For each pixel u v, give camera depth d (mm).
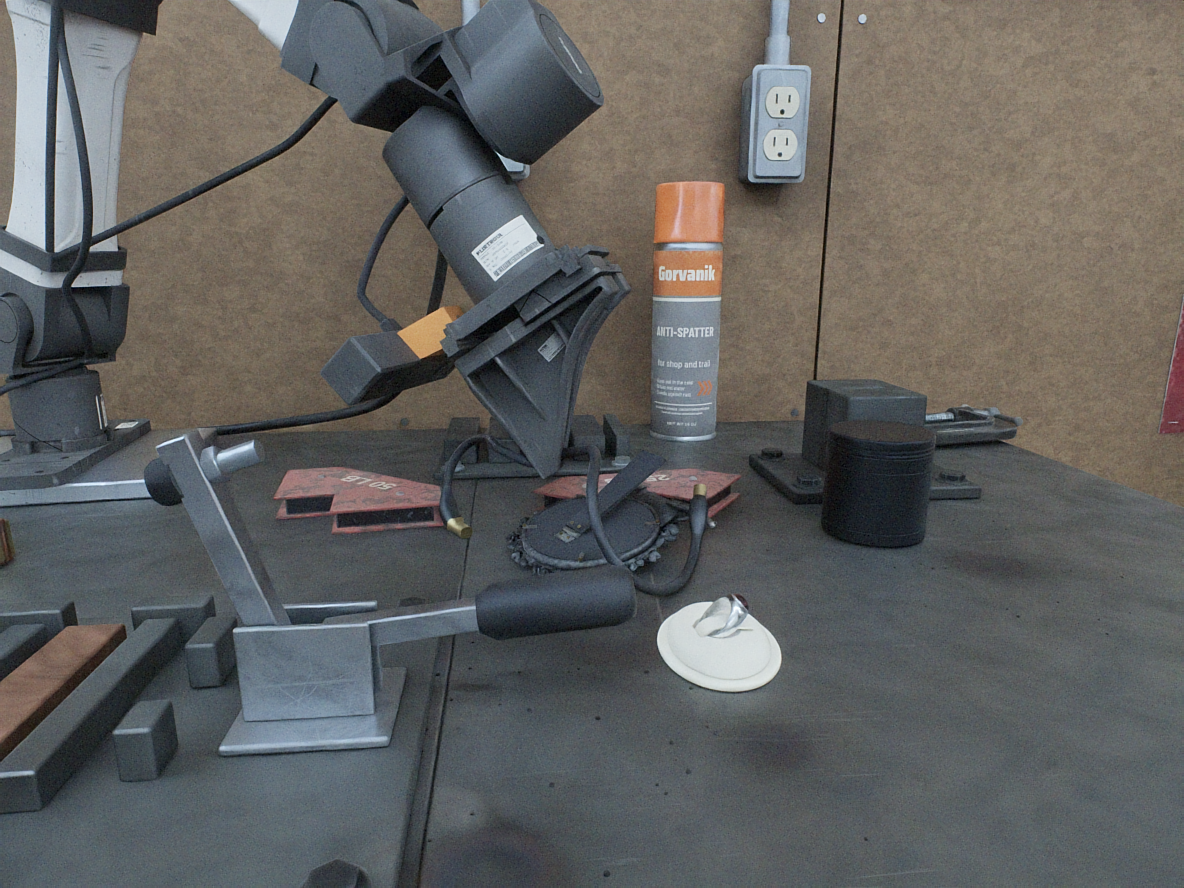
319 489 525
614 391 838
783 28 731
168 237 759
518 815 239
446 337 407
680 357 708
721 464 646
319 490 522
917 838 229
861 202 812
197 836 220
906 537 457
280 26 415
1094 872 216
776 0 727
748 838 229
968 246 834
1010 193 824
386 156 418
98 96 522
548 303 399
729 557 445
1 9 700
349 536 481
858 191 809
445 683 314
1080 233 842
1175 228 851
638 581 375
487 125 389
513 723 286
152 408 798
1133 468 919
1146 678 315
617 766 262
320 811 230
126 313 606
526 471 608
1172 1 791
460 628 272
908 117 795
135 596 397
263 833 221
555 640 348
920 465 448
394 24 397
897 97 789
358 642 264
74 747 248
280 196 759
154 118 732
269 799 235
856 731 281
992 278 846
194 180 749
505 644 345
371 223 773
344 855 213
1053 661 329
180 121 735
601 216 792
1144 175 833
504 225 406
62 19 475
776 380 852
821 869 217
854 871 217
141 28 523
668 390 720
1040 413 890
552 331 424
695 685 311
